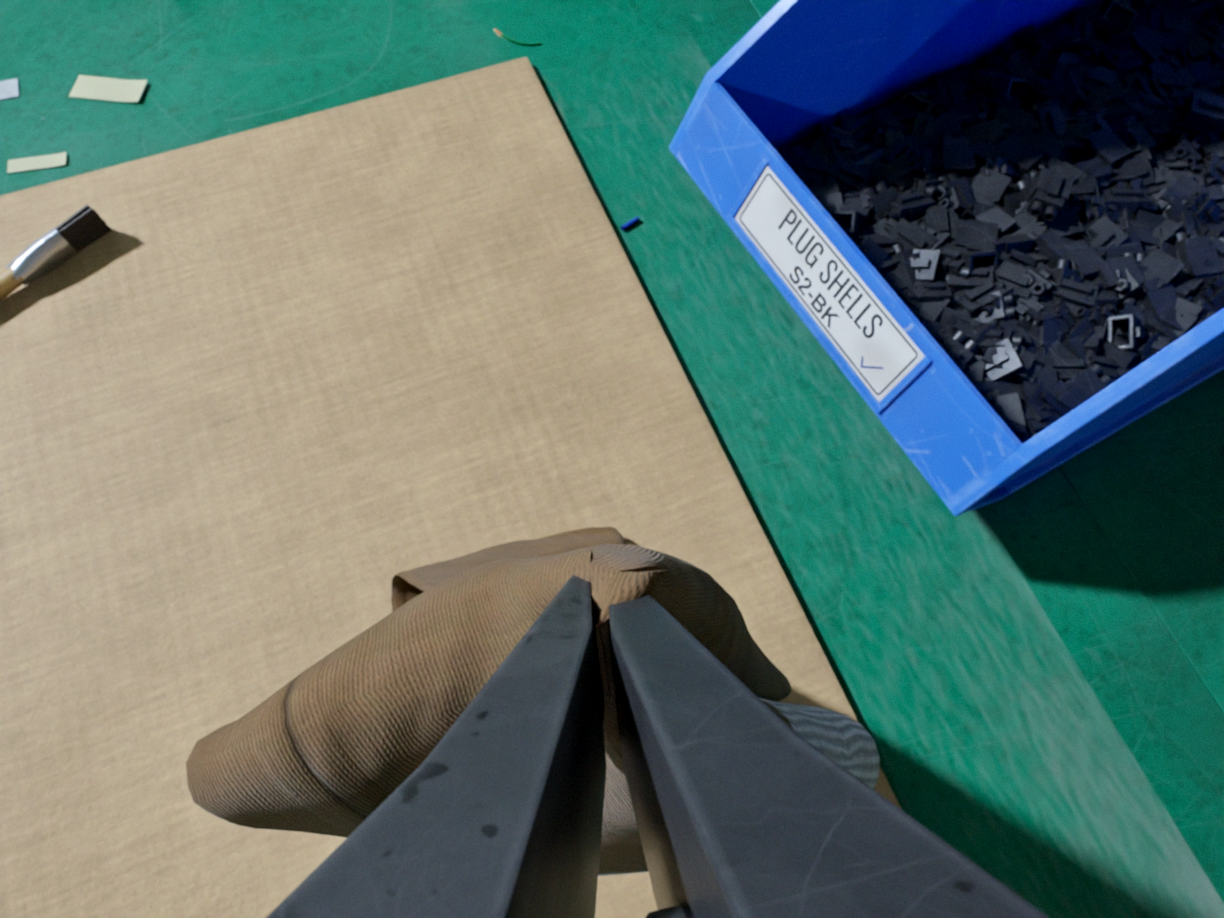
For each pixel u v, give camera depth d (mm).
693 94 445
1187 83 422
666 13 469
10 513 340
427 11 466
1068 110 417
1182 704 323
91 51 449
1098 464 364
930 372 306
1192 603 340
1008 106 417
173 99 437
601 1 472
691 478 351
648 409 364
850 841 52
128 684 314
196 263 390
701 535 341
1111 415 335
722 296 394
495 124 427
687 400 366
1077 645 331
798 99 392
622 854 127
